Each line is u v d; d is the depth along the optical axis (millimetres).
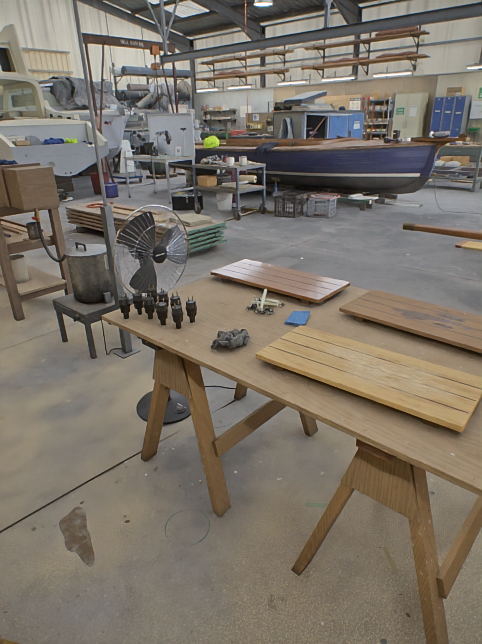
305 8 15032
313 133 9602
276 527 1662
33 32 14792
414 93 13404
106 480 1902
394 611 1370
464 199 7772
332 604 1395
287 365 1215
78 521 1709
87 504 1785
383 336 1437
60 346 3052
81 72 16283
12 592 1458
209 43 18670
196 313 1561
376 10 14022
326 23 7045
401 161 6764
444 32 13008
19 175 2916
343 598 1412
